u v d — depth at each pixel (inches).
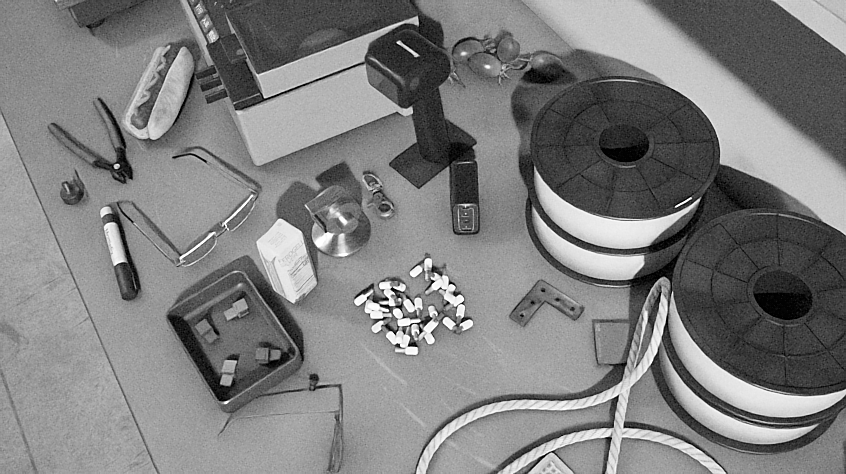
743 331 29.83
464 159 41.72
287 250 34.45
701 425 33.27
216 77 39.60
